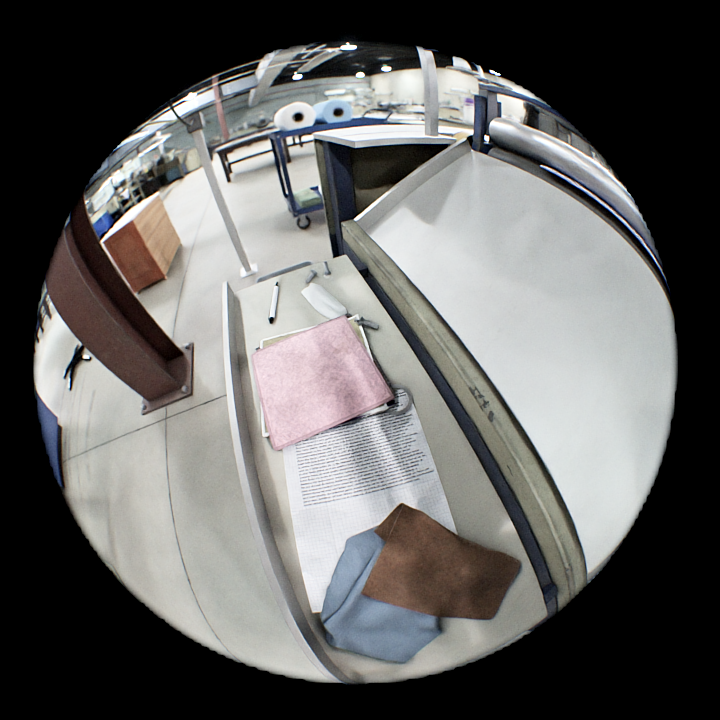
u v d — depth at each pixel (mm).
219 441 989
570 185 239
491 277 294
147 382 1008
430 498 303
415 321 470
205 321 1434
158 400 1107
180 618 472
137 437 1009
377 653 168
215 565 686
